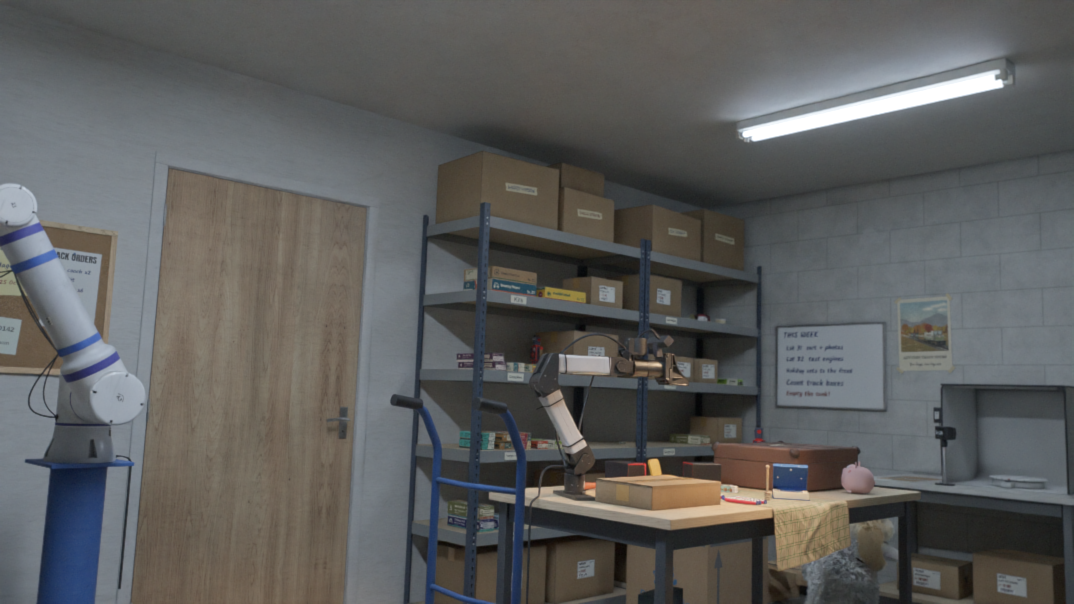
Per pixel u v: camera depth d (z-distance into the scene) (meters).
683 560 4.273
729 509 2.488
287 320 3.997
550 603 4.432
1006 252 4.765
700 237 5.473
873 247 5.316
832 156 4.863
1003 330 4.734
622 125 4.444
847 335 5.363
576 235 4.607
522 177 4.428
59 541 2.629
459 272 4.703
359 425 4.208
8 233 2.420
